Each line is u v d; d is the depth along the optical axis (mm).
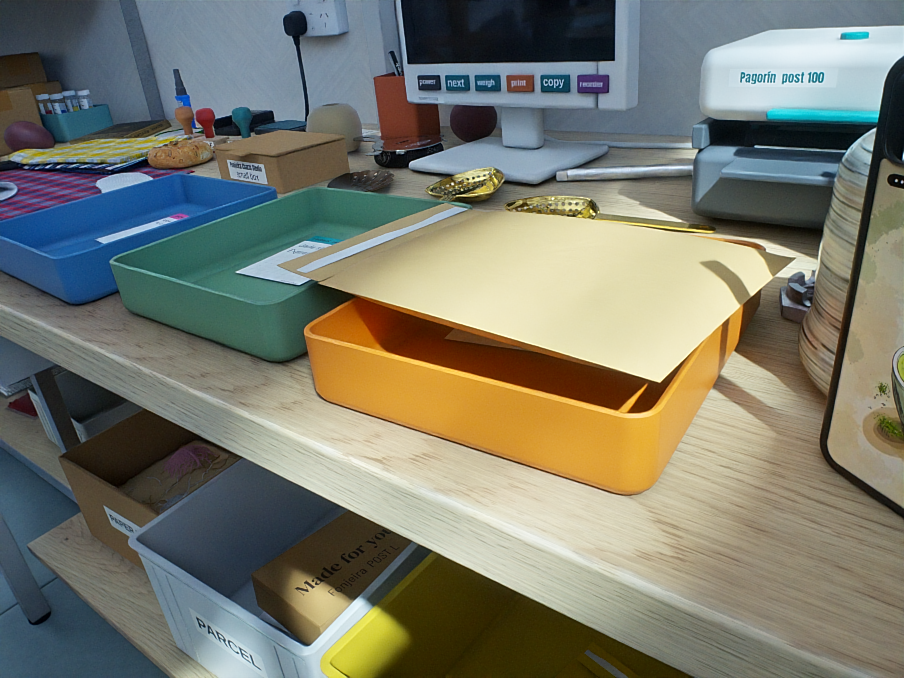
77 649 1327
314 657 818
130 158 958
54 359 495
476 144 833
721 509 254
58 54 1677
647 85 846
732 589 221
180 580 955
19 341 529
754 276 315
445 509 276
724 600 217
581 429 259
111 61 1546
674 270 309
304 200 597
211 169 918
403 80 909
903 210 214
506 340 297
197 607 964
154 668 1274
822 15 705
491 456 296
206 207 703
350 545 1162
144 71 1440
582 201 584
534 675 1010
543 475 282
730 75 478
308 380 371
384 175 751
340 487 320
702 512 254
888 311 227
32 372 790
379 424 327
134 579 1264
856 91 437
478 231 387
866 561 225
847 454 259
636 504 261
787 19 726
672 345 261
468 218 457
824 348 300
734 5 751
